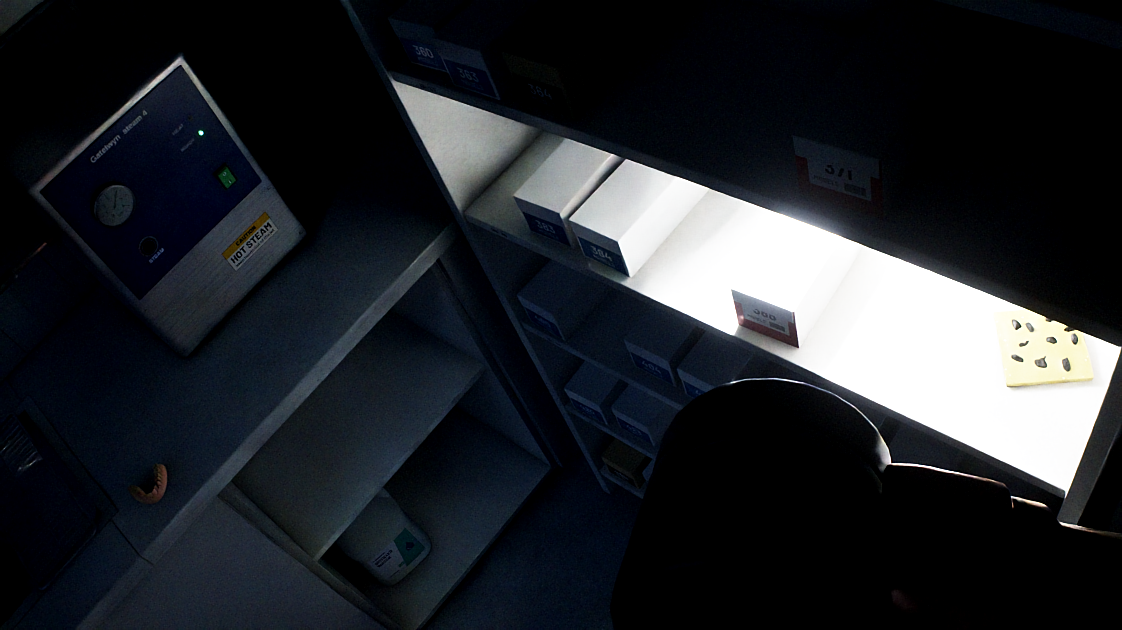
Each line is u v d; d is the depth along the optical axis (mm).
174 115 1251
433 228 1464
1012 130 804
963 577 319
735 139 900
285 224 1481
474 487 2076
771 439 358
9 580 1544
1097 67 781
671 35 1037
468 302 1598
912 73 778
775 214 1197
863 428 378
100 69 1280
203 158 1314
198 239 1361
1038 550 324
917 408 967
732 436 365
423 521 2057
